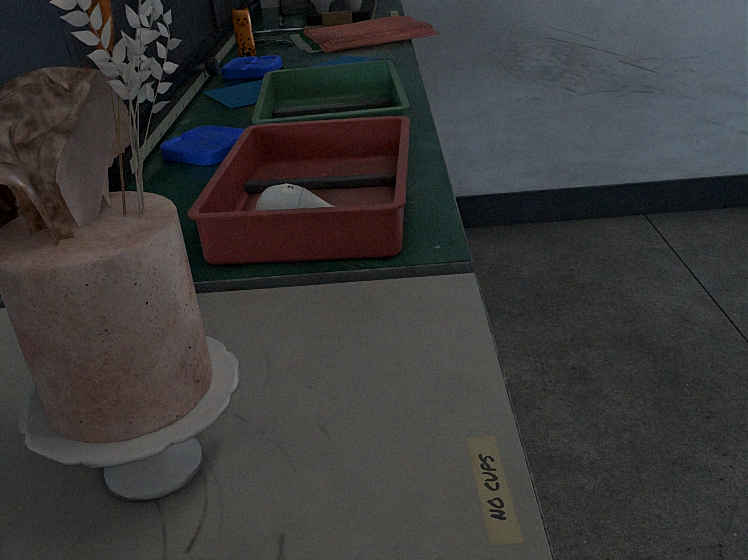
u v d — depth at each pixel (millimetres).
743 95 2303
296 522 415
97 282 351
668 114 2330
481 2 2165
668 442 1526
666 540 1311
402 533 402
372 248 682
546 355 1827
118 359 372
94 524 426
